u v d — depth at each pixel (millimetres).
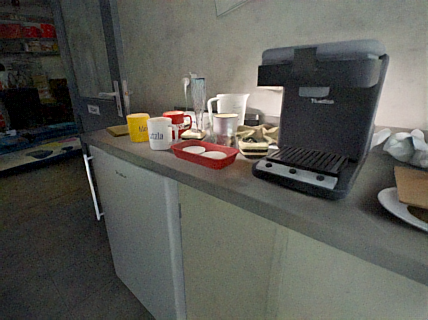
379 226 337
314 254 412
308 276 434
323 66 350
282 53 386
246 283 564
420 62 619
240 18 942
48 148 3303
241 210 507
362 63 318
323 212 376
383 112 707
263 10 870
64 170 2913
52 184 2535
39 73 7806
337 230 335
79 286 1266
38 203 2153
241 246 539
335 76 343
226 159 554
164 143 717
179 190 653
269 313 534
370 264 350
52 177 2719
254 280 541
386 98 693
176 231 735
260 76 428
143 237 869
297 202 408
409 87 649
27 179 2695
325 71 350
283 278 478
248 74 989
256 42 924
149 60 1429
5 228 1803
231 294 620
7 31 6704
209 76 1138
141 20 1375
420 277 278
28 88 5552
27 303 1179
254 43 931
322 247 398
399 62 649
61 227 1782
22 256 1501
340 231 333
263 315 554
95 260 1443
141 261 953
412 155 524
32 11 7223
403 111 674
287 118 554
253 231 500
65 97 8338
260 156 610
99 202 2054
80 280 1304
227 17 981
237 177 515
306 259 427
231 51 1014
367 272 357
